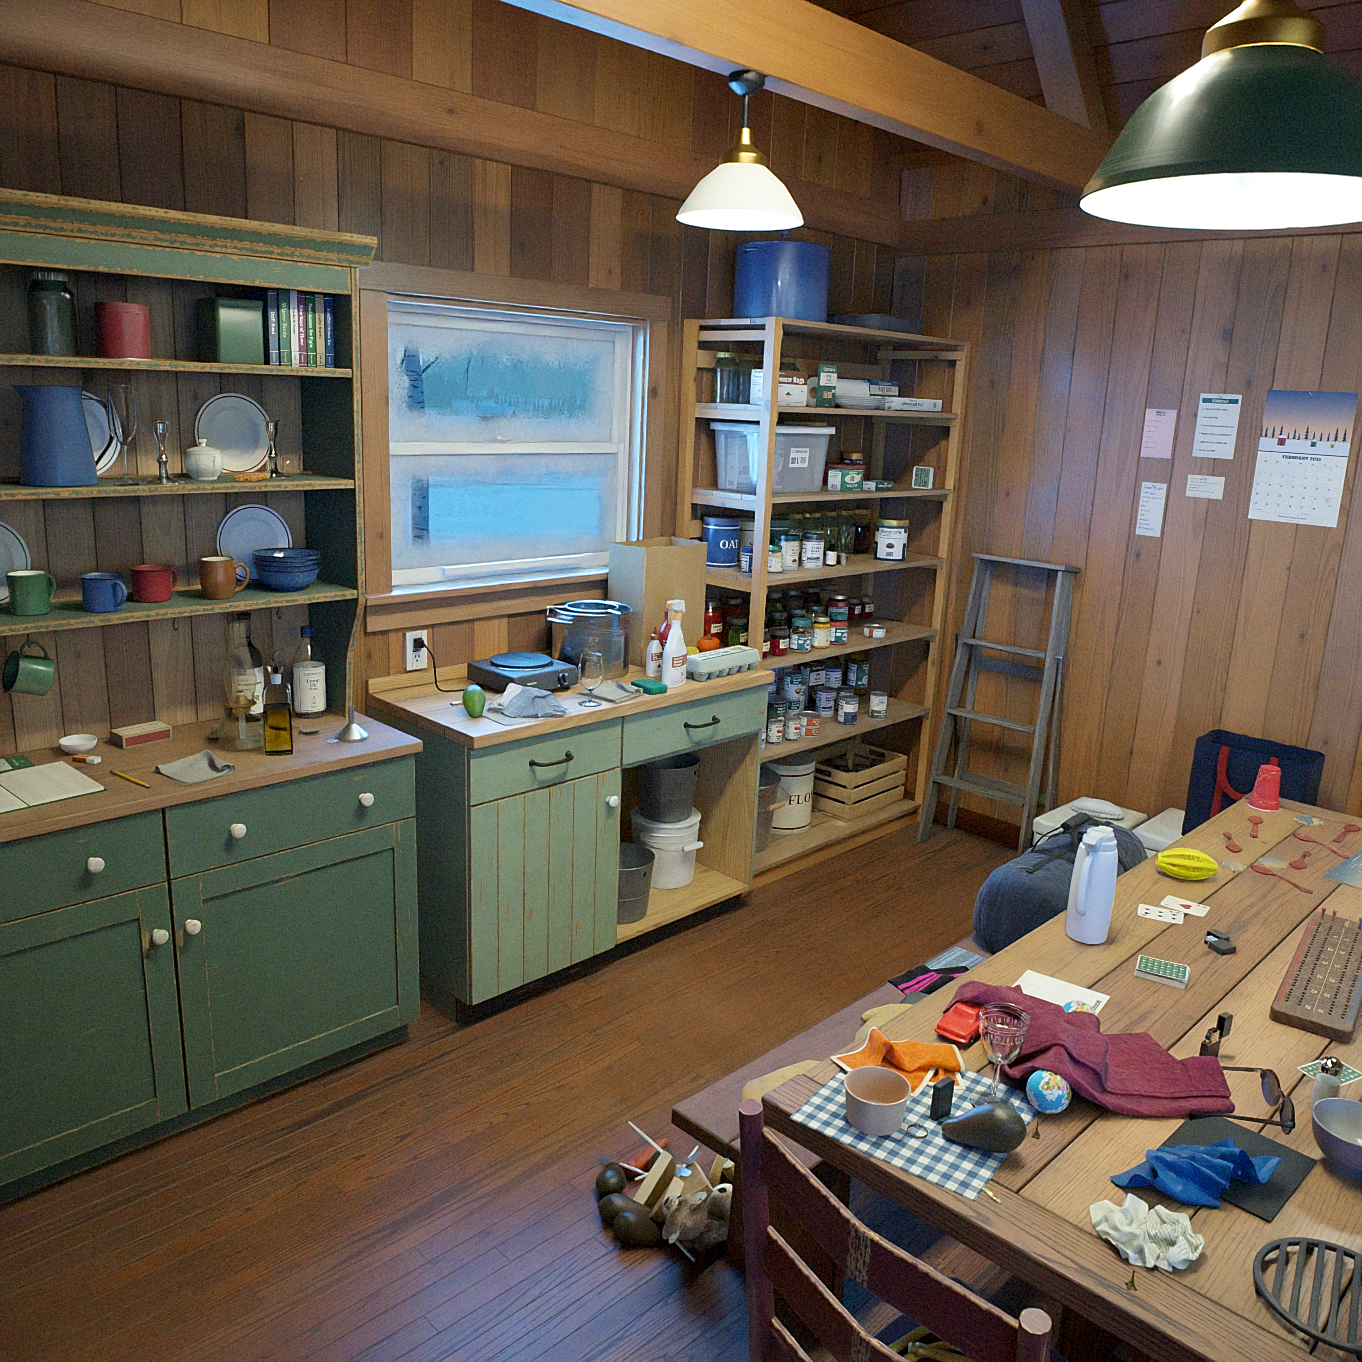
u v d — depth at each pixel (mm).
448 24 3019
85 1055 2393
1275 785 2920
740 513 4261
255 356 2626
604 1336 2119
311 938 2741
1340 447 3554
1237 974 2051
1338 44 3253
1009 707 4548
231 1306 2143
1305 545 3675
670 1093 2890
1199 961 2097
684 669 3484
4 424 2449
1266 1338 1222
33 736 2622
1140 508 4047
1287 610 3744
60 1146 2383
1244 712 3892
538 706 3080
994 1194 1446
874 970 3570
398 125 2952
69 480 2357
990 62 3949
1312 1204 1441
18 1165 2325
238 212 2731
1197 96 1017
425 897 3184
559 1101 2837
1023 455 4347
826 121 4166
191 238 2381
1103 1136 1571
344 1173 2534
